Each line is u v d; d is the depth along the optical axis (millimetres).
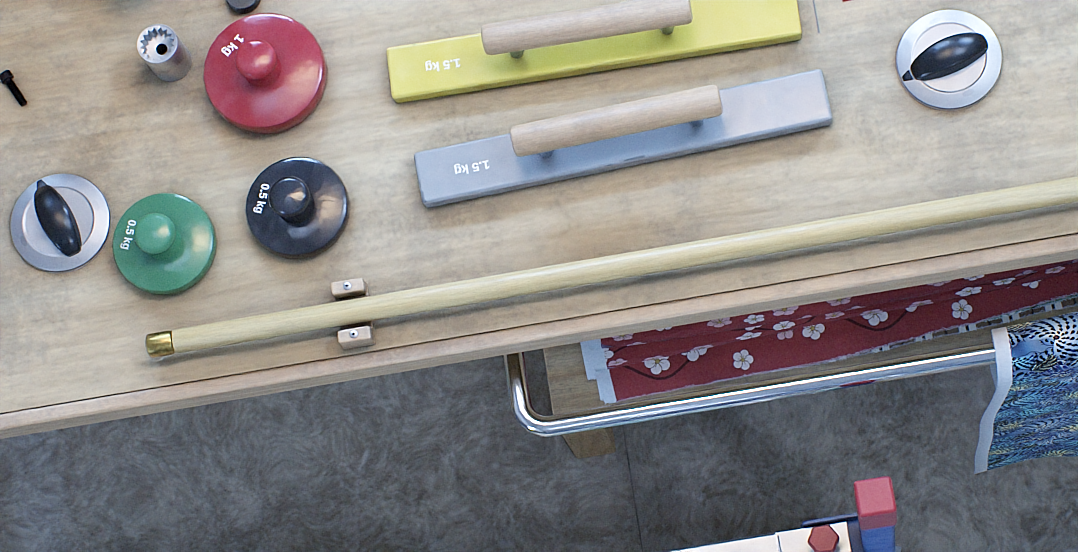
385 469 3033
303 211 2222
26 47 2318
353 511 3027
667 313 2215
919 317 2777
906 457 2976
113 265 2271
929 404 2986
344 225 2247
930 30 2233
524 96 2264
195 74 2297
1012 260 2197
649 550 2985
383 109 2274
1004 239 2199
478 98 2268
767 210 2223
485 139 2244
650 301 2218
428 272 2242
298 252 2241
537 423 2292
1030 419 2462
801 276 2209
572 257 2232
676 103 2180
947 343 2804
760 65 2249
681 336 2803
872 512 2248
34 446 3080
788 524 2975
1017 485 2958
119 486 3060
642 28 2205
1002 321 2801
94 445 3073
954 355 2267
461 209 2250
